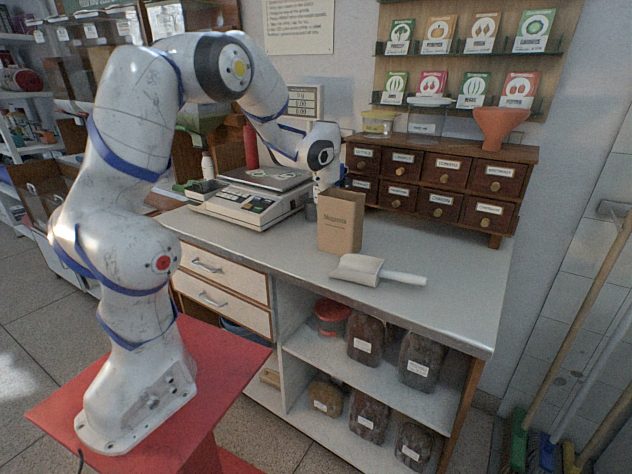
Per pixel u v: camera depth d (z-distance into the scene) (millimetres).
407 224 1170
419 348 908
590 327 1095
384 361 1086
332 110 1304
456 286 834
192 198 1245
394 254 978
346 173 1039
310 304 1262
